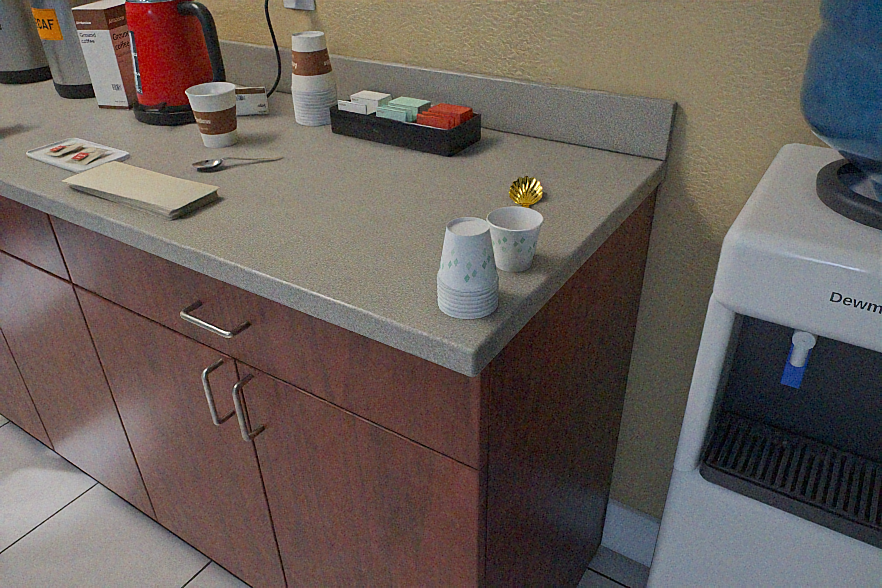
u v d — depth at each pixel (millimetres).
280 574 1208
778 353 825
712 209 1048
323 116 1221
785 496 772
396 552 942
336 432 886
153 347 1074
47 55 1394
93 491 1686
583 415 1076
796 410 845
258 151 1115
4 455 1799
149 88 1229
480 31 1128
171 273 936
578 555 1352
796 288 668
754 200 745
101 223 920
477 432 728
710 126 993
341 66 1301
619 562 1479
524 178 933
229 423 1047
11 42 1500
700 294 1124
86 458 1530
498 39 1117
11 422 1910
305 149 1118
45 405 1521
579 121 1082
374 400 806
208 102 1086
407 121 1119
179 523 1381
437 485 814
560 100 1084
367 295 721
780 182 780
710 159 1015
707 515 862
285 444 977
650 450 1335
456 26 1149
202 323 881
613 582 1438
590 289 920
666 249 1121
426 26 1181
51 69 1410
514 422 808
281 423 956
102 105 1347
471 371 646
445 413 743
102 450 1442
